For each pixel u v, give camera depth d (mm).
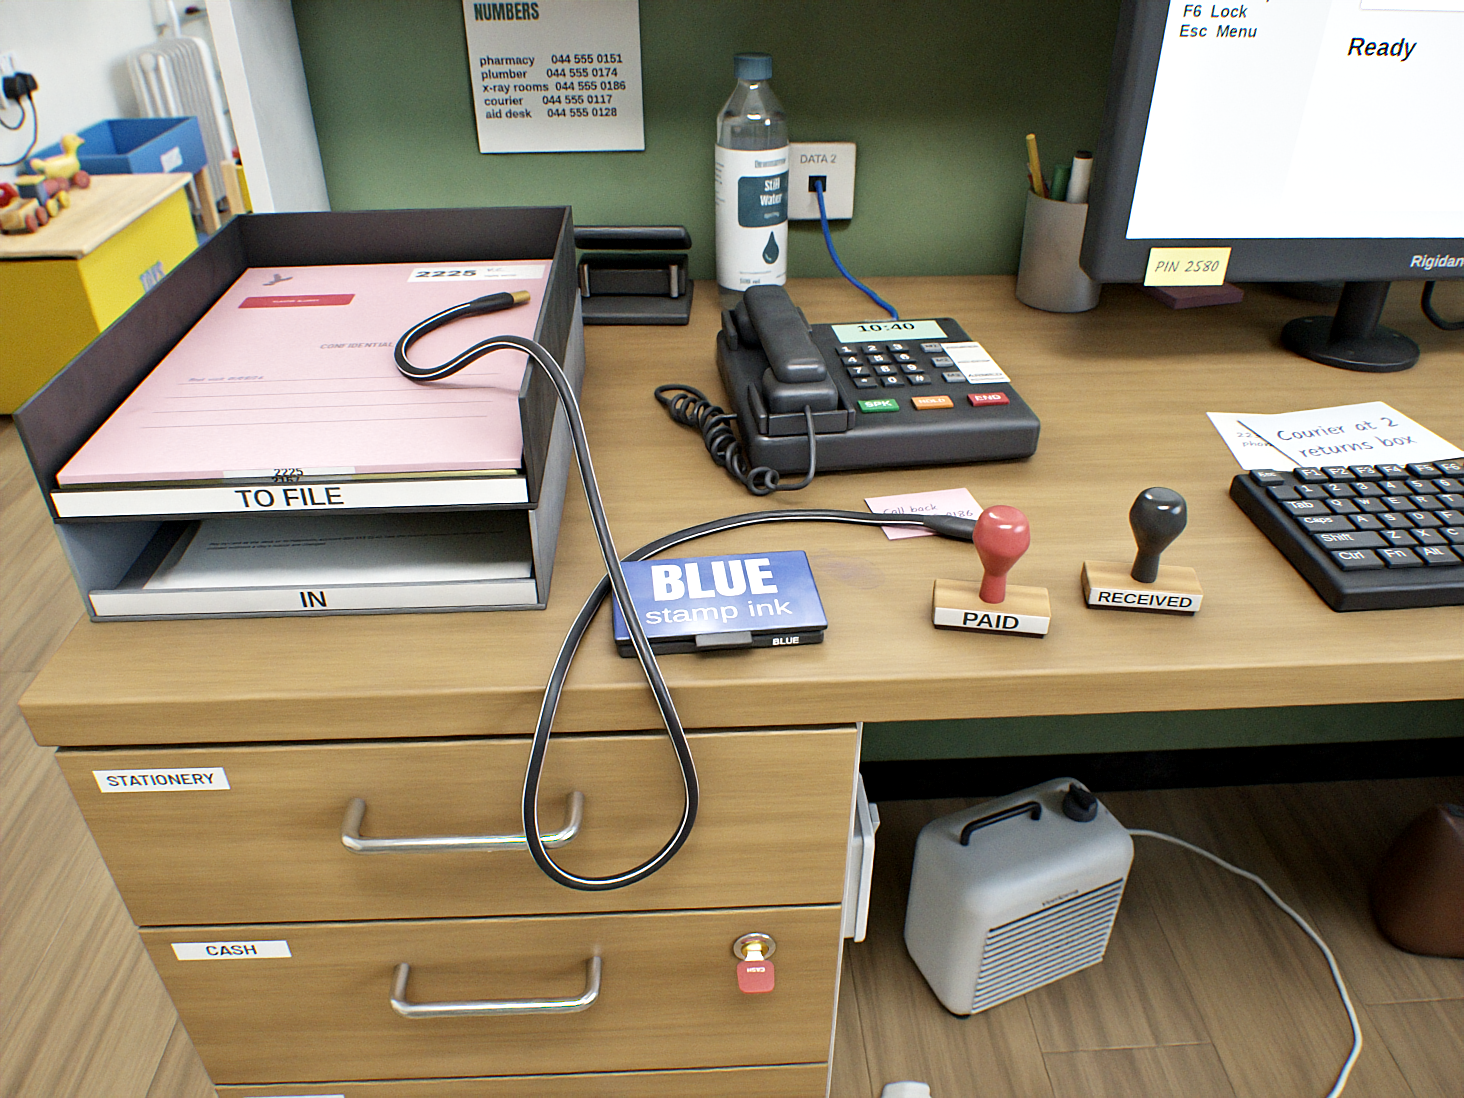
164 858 612
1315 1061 1164
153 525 668
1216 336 949
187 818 596
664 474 741
